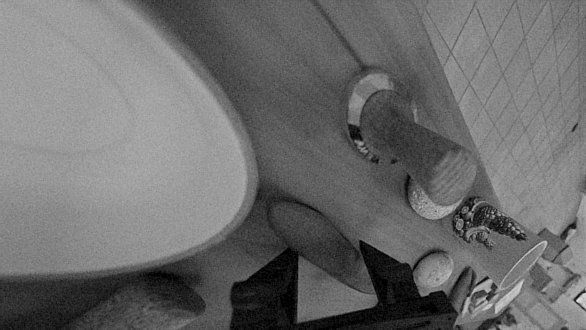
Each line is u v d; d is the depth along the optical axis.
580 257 6.427
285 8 0.099
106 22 0.070
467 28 1.005
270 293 0.119
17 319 0.111
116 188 0.094
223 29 0.092
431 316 0.141
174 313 0.126
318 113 0.132
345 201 0.183
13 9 0.064
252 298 0.115
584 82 1.886
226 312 0.183
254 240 0.158
